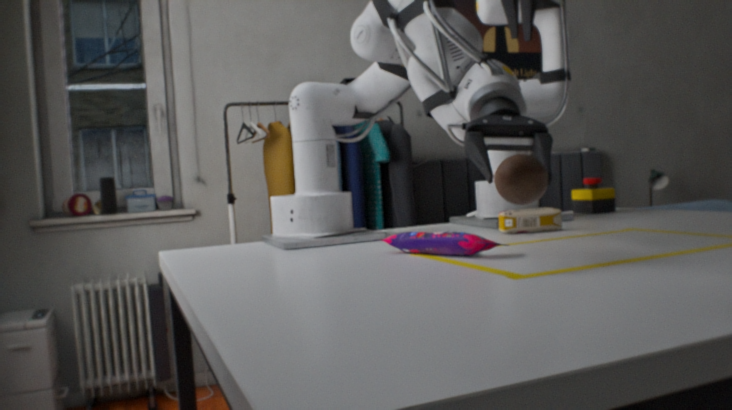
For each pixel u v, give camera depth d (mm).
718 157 4323
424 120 3505
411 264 809
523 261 773
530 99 1276
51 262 2850
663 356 379
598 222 1198
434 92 908
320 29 3279
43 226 2824
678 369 384
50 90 2996
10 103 2773
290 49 3225
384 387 348
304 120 1128
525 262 764
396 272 751
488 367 371
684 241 854
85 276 2904
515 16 1060
